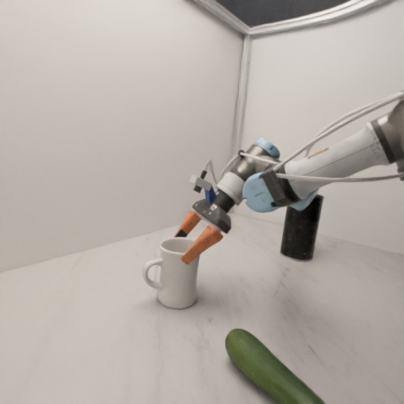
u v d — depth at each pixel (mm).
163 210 970
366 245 968
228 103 1159
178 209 1035
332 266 769
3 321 434
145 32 765
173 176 977
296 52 1043
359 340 453
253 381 344
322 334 467
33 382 333
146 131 841
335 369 387
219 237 465
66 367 356
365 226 963
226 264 731
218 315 507
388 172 895
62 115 634
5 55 522
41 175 624
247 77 1184
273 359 345
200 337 444
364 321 509
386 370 399
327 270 740
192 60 938
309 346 435
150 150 869
